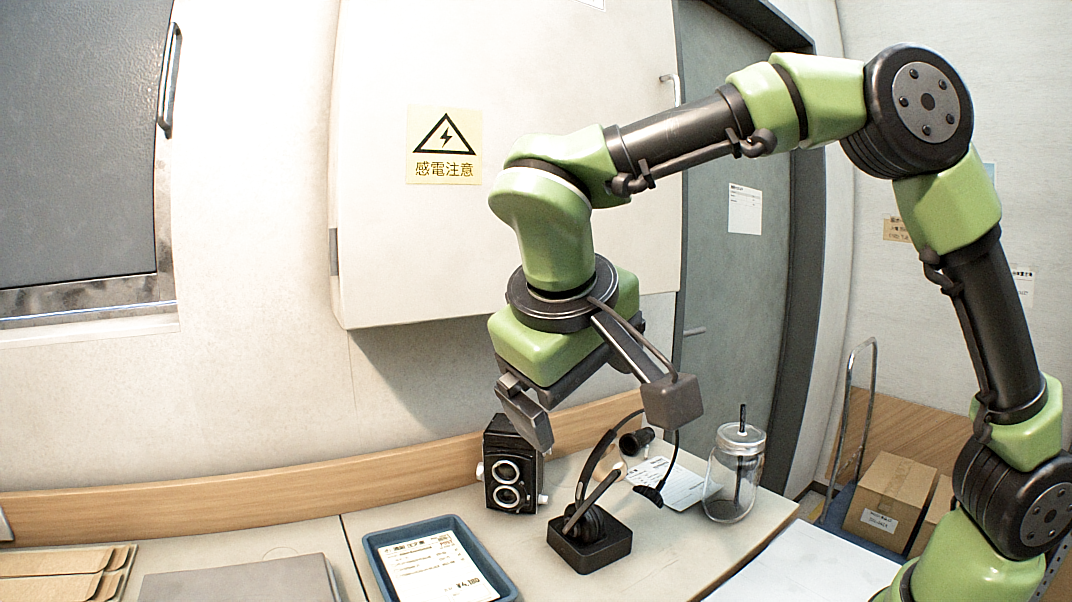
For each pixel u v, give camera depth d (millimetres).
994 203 126
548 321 248
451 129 463
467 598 408
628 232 620
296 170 502
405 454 606
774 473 1537
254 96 452
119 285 457
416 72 430
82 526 337
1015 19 730
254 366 504
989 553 140
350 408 584
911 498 1029
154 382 426
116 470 393
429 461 628
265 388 515
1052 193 768
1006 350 137
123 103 420
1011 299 133
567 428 762
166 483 421
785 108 164
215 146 437
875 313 1485
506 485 565
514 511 596
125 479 400
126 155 440
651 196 636
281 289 514
